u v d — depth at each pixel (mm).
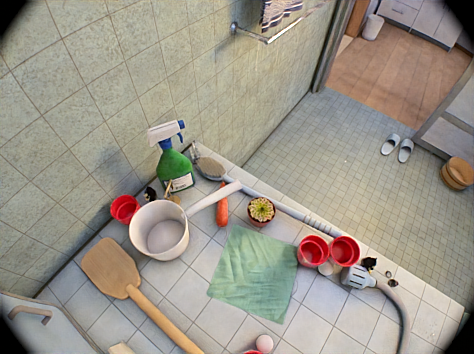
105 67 471
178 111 754
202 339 574
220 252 696
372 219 1433
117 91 529
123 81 528
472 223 1419
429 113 1999
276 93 1428
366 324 595
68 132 477
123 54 489
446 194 1541
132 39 487
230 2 671
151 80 596
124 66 508
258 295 635
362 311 613
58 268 646
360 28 2697
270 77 1224
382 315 606
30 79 359
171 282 647
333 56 1810
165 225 731
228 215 759
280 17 769
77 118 479
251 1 748
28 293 579
